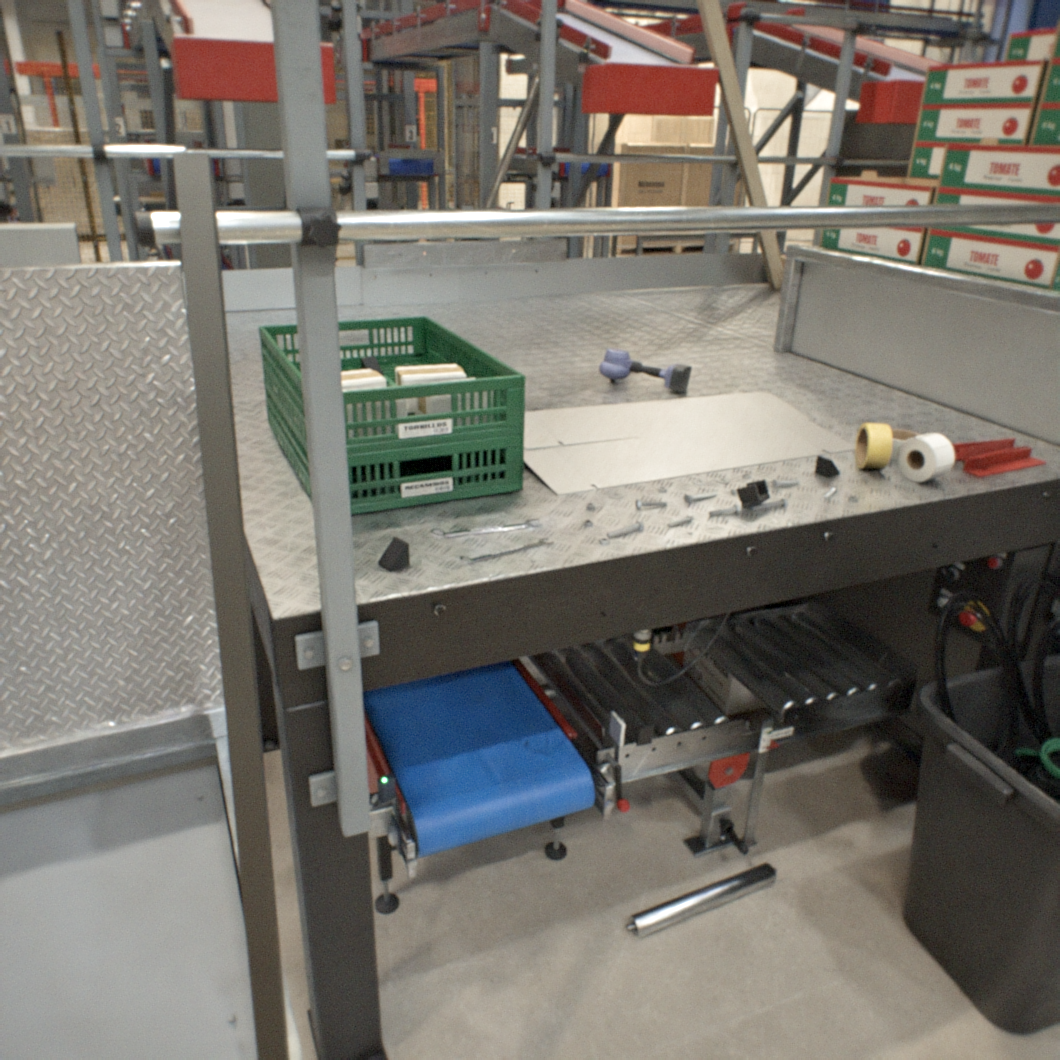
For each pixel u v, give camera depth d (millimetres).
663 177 12149
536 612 1489
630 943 2034
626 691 2251
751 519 1666
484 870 2222
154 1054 1843
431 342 2134
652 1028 1843
